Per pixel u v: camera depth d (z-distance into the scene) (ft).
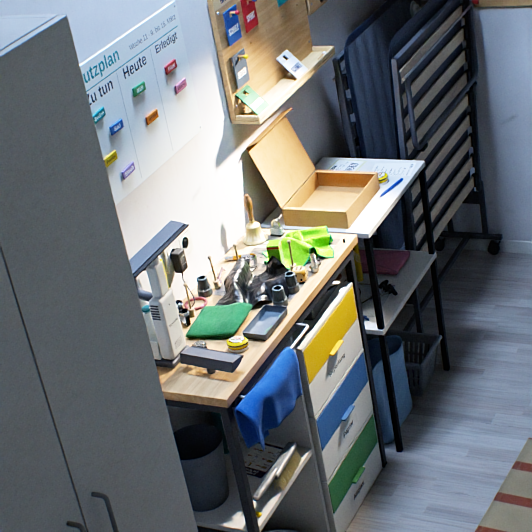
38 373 7.748
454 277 17.653
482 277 17.523
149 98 11.545
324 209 13.275
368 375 13.649
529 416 14.583
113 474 8.540
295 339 12.284
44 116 7.615
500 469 13.839
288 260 12.637
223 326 11.611
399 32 14.482
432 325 16.653
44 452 7.838
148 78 11.509
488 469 13.874
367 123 15.102
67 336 7.970
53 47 7.648
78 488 8.187
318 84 14.825
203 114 12.522
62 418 7.981
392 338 14.696
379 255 14.973
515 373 15.379
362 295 14.355
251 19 12.989
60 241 7.839
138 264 10.632
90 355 8.208
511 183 17.487
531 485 13.502
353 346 13.220
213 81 12.653
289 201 13.598
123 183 11.262
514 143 17.166
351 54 14.654
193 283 12.568
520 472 13.720
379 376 14.309
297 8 14.031
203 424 12.073
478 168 17.350
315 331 12.355
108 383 8.414
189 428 12.097
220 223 12.971
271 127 13.494
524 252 17.891
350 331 13.123
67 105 7.811
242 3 12.799
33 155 7.546
